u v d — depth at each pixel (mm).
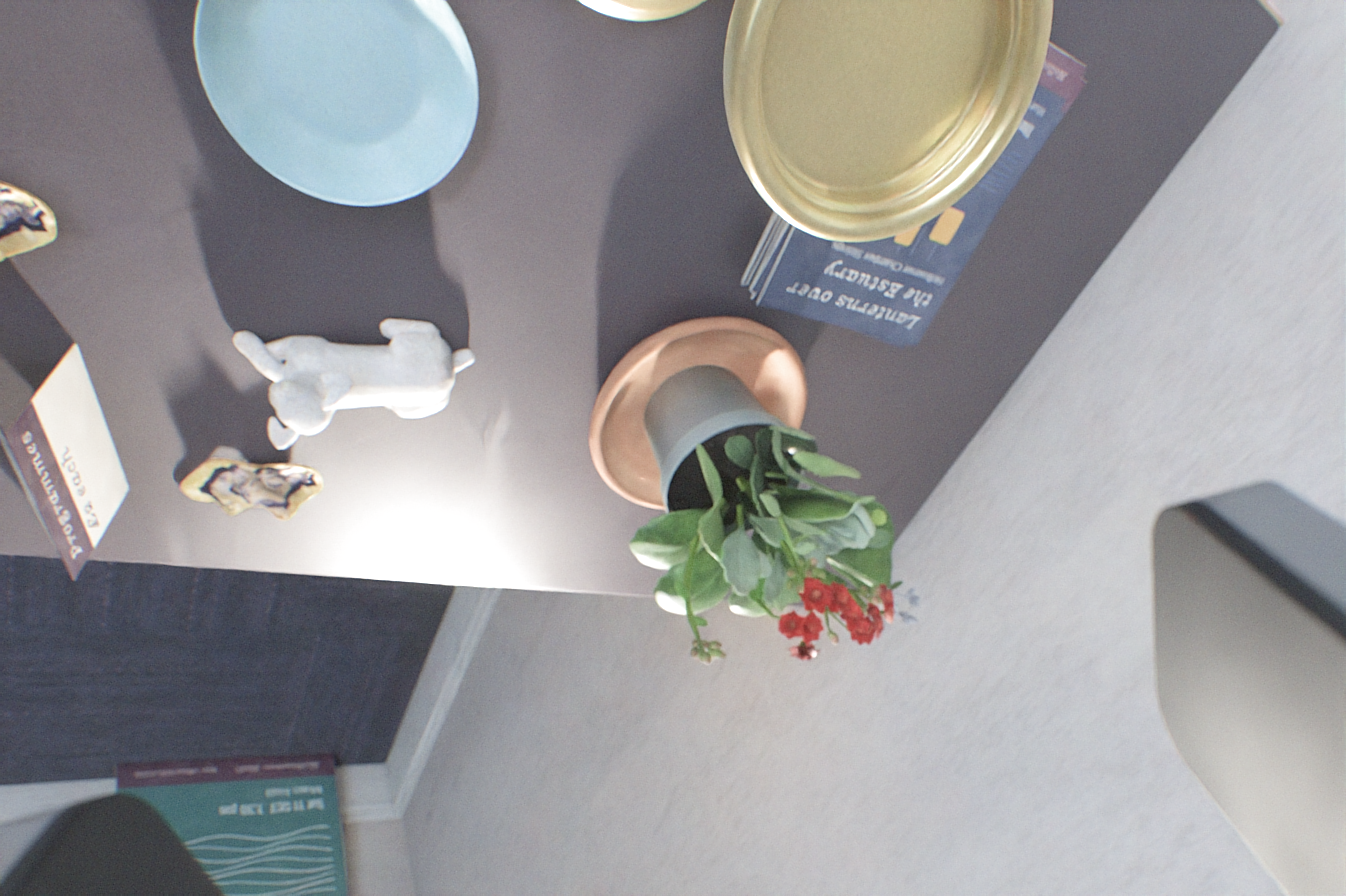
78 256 447
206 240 465
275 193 462
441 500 649
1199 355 711
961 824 872
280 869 1959
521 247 537
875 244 609
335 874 2015
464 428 613
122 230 447
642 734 1344
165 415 521
